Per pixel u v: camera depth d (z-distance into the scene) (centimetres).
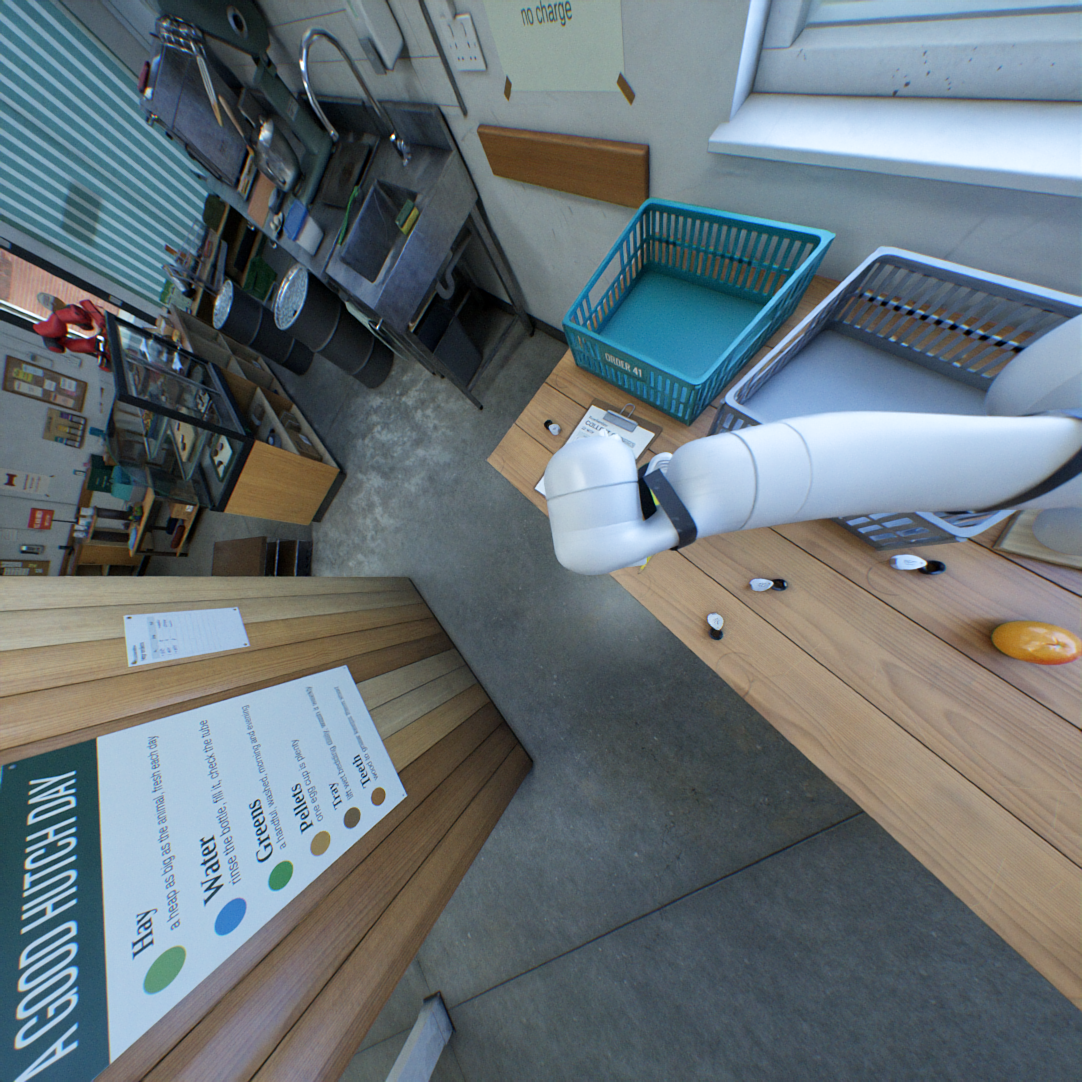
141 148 341.7
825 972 105.0
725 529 18.7
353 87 119.9
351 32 97.6
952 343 47.5
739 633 63.0
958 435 14.0
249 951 64.7
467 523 200.9
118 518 415.8
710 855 123.3
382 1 79.3
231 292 261.8
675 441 71.9
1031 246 42.6
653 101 58.9
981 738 46.9
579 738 153.3
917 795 49.6
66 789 64.7
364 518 258.1
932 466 14.5
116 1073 48.7
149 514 415.7
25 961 50.2
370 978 72.6
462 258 180.4
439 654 180.0
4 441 422.0
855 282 50.2
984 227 44.1
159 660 91.7
